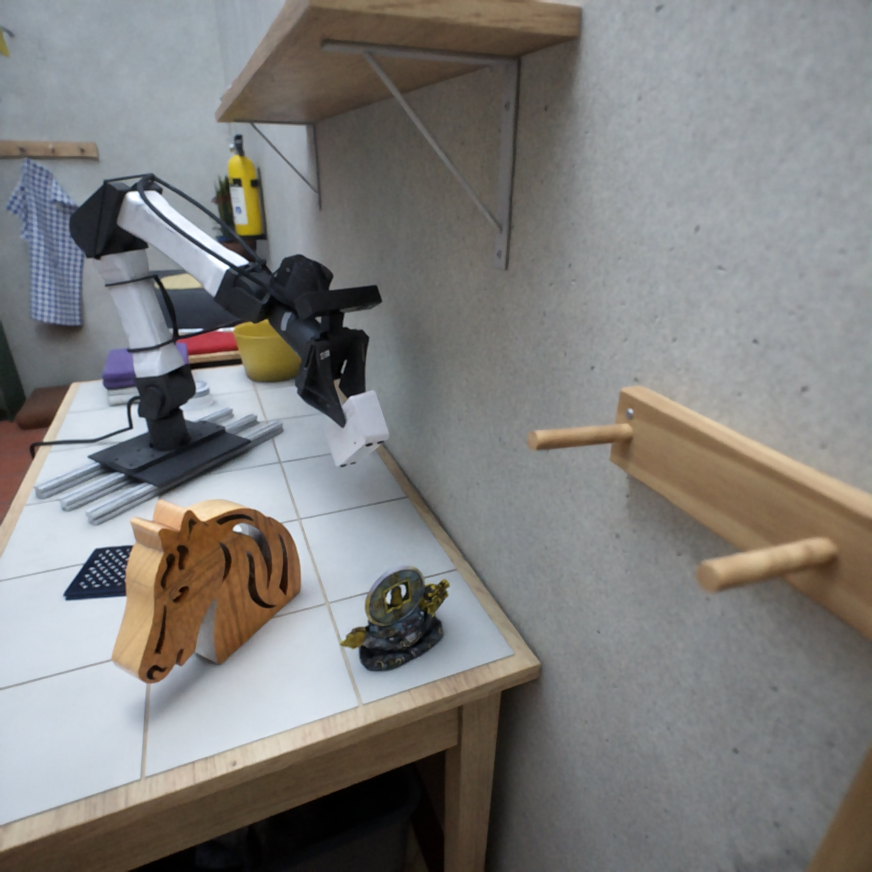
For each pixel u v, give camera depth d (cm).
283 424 118.4
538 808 70.3
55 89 276.9
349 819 102.5
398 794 90.1
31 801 47.8
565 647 57.7
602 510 48.2
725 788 39.8
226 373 147.1
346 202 109.8
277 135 172.2
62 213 297.7
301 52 47.8
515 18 39.1
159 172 306.8
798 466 30.0
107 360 130.6
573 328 47.9
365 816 103.0
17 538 81.3
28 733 53.5
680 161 35.0
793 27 27.5
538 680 64.7
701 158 33.5
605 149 40.9
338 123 106.3
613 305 42.8
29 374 321.6
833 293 27.7
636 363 41.4
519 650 63.7
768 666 34.8
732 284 32.9
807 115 27.6
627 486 44.6
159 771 50.3
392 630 60.1
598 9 39.4
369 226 98.2
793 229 29.1
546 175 48.1
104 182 78.7
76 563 76.4
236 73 246.1
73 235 83.9
